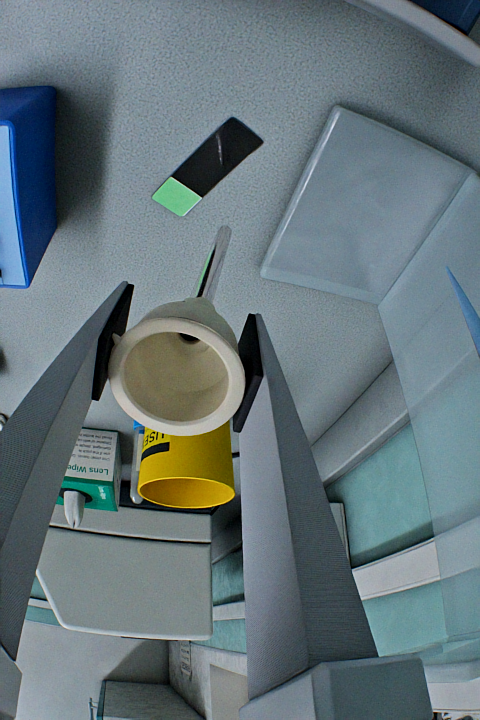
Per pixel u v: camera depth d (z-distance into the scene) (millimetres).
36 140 172
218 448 371
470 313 297
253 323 115
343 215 264
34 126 162
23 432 56
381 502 407
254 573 67
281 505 63
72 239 269
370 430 421
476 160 219
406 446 386
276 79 184
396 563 333
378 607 364
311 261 298
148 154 221
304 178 241
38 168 188
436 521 321
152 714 885
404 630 315
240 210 260
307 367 407
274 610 54
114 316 96
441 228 270
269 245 285
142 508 627
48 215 229
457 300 314
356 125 208
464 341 302
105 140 209
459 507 297
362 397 447
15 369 390
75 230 262
